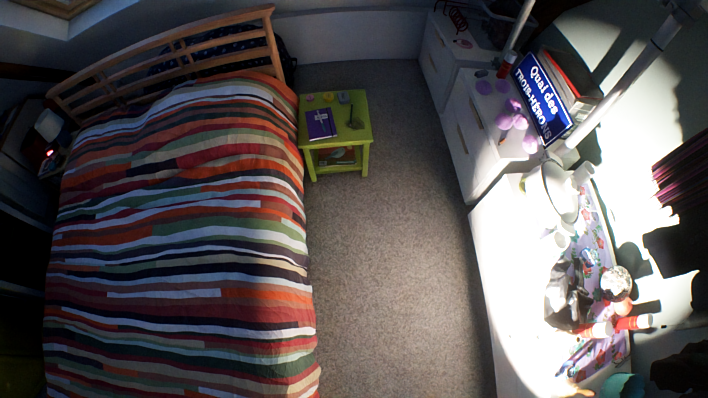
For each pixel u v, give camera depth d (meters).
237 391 0.714
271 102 1.111
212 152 0.976
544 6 1.019
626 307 0.724
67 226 0.884
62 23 0.736
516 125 1.066
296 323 0.921
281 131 1.144
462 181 1.431
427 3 1.588
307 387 0.877
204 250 0.880
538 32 1.164
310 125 1.270
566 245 0.775
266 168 1.014
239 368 0.748
